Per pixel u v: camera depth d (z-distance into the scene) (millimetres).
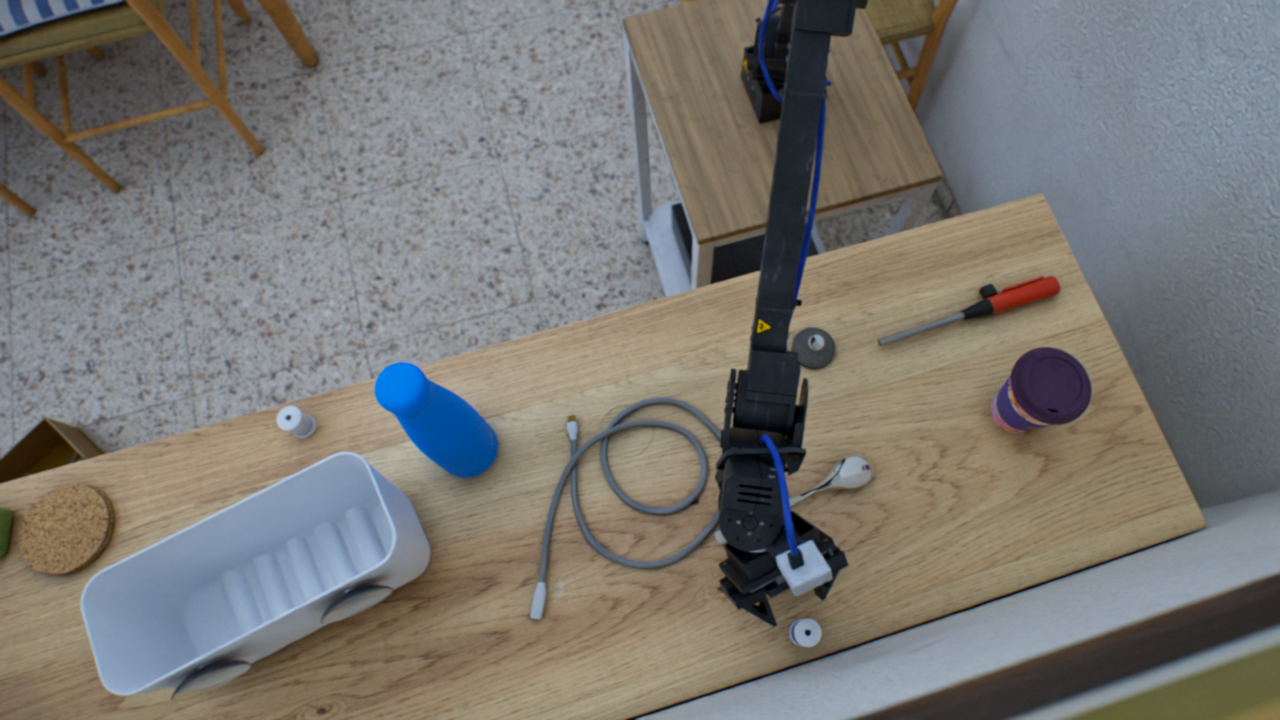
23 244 1987
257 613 887
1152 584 595
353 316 1921
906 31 1638
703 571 907
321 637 885
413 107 2111
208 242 1986
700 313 1008
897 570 907
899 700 453
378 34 2189
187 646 861
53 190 2036
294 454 951
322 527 907
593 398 973
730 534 755
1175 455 1412
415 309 1926
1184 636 293
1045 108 1501
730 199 1168
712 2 1284
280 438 958
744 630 887
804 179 727
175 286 1948
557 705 862
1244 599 297
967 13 1666
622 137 2079
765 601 838
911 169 1184
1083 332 998
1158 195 1279
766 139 1200
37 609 895
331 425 963
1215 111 1124
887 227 1993
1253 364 1183
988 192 1787
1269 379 1161
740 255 1693
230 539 830
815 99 706
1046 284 994
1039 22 1447
